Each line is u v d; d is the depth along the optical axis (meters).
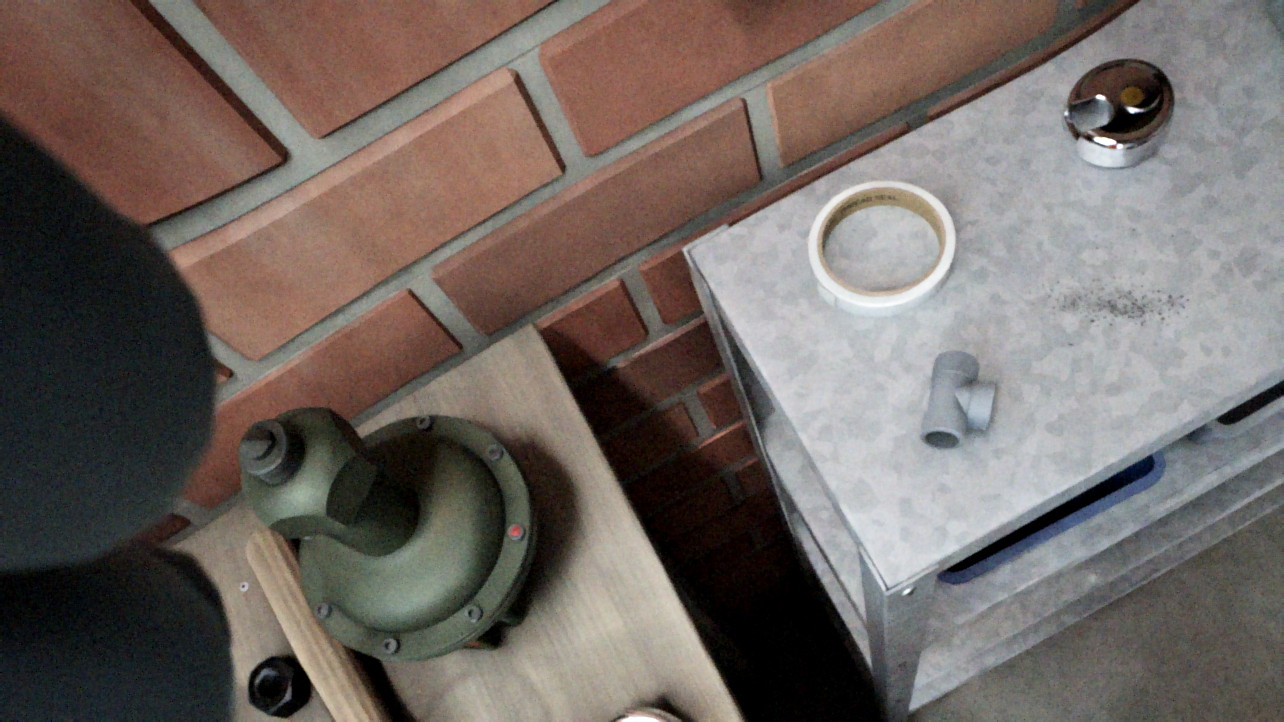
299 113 0.353
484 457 0.414
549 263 0.500
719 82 0.439
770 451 0.764
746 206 0.542
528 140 0.414
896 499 0.478
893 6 0.451
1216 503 0.949
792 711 1.334
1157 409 0.467
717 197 0.519
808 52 0.452
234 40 0.330
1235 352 0.467
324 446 0.319
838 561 0.736
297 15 0.330
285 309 0.430
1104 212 0.495
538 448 0.492
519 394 0.501
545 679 0.464
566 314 0.548
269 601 0.472
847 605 0.984
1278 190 0.483
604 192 0.471
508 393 0.502
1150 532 0.953
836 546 0.738
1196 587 1.286
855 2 0.433
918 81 0.507
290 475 0.316
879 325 0.500
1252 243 0.478
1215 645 1.266
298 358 0.467
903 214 0.512
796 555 1.123
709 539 0.999
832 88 0.481
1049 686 1.288
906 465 0.481
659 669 0.456
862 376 0.495
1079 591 0.951
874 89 0.497
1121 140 0.476
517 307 0.520
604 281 0.544
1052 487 0.467
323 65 0.343
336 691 0.443
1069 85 0.515
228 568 0.507
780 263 0.517
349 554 0.392
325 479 0.319
